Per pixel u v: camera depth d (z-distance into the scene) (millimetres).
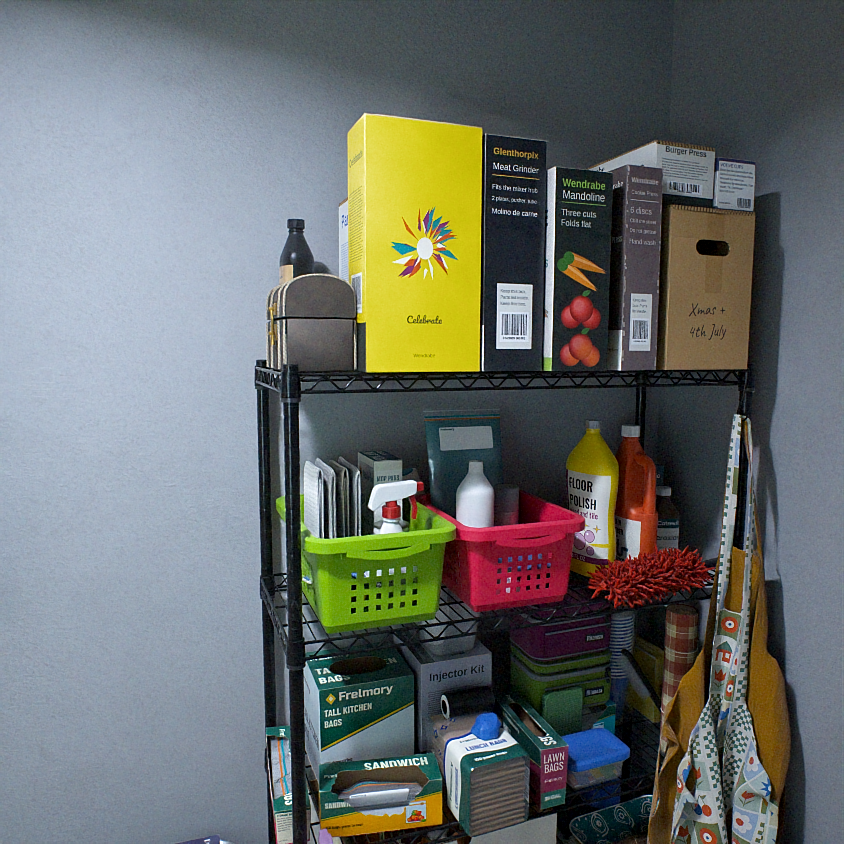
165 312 1423
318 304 1157
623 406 1835
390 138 1124
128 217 1380
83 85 1327
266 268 1483
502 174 1198
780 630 1521
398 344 1167
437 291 1180
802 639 1468
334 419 1570
